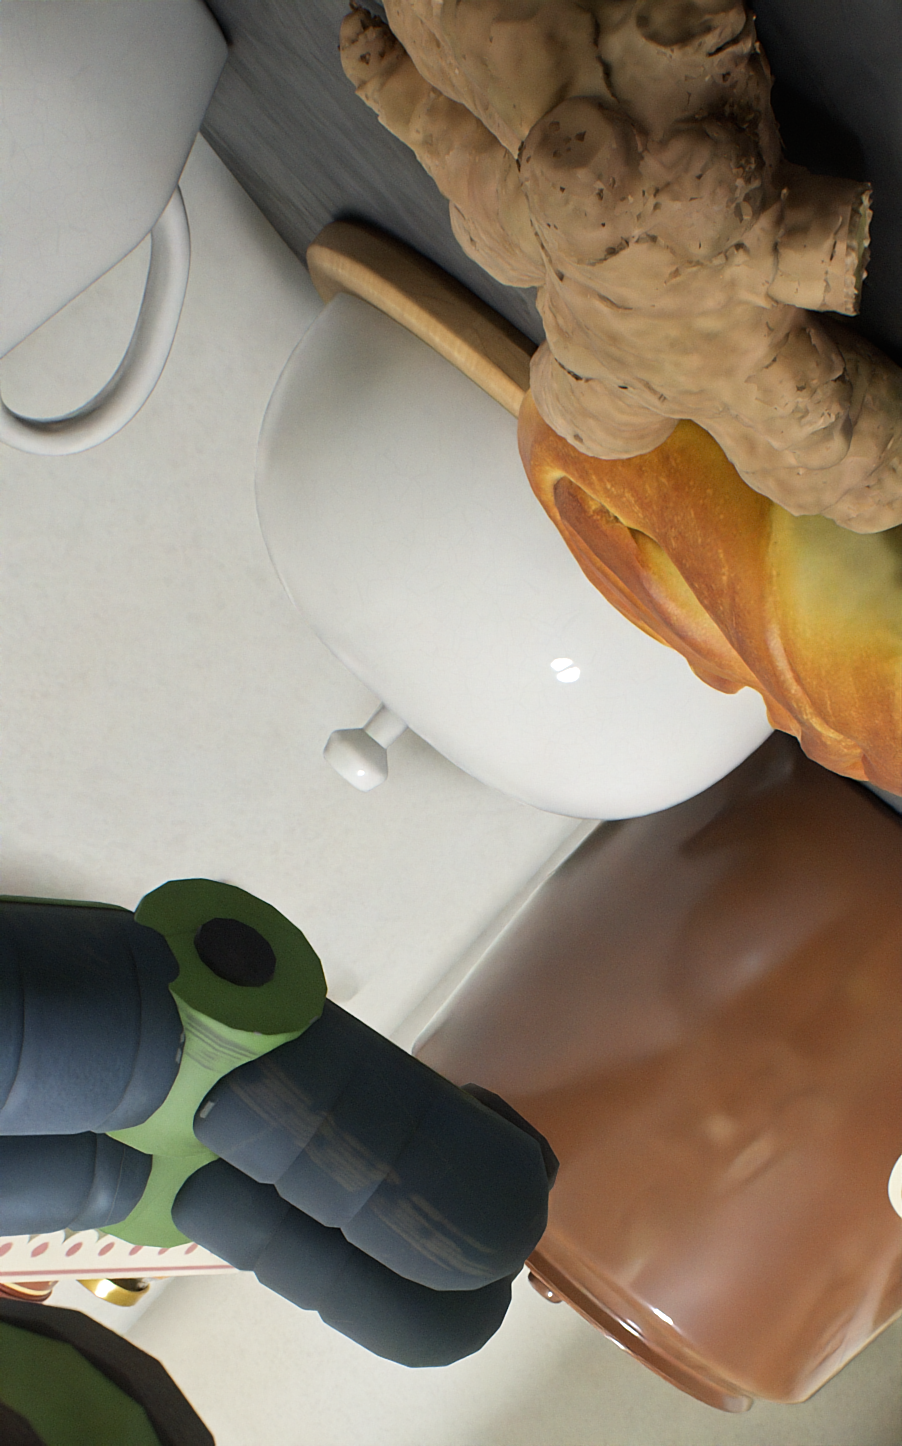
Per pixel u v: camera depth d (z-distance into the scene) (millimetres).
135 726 926
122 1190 133
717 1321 845
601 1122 831
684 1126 820
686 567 387
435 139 301
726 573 382
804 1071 810
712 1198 824
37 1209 130
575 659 574
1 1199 128
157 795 988
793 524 375
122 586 837
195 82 490
